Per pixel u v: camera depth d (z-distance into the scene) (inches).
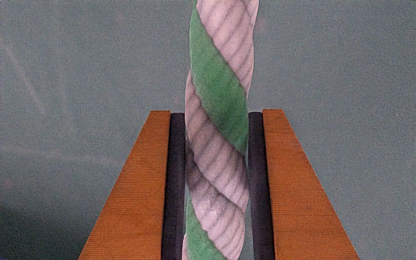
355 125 9.51
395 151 9.50
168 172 4.94
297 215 4.49
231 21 4.81
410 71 9.42
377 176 9.54
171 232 4.51
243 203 5.30
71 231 9.84
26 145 9.79
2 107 9.78
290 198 4.62
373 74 9.45
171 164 5.00
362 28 9.42
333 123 9.52
